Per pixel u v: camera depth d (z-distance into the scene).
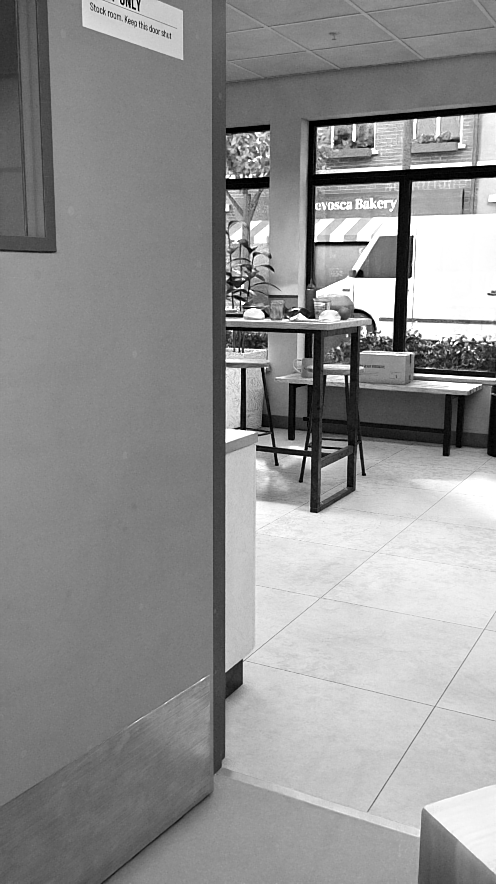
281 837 1.801
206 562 1.824
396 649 2.717
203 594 1.828
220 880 1.672
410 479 5.010
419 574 3.405
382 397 6.242
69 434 1.443
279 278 6.466
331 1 4.507
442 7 4.595
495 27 4.945
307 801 1.926
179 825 1.839
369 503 4.472
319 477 4.259
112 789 1.645
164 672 1.744
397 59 5.695
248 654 2.674
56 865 1.537
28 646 1.421
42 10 1.291
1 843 1.419
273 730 2.226
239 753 2.118
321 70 6.010
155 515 1.661
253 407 6.429
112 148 1.451
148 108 1.513
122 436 1.555
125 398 1.550
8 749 1.410
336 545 3.767
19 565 1.384
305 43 5.319
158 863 1.719
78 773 1.558
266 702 2.373
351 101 5.977
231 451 2.252
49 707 1.478
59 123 1.347
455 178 5.879
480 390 5.898
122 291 1.511
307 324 4.095
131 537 1.609
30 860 1.480
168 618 1.734
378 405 6.267
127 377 1.548
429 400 6.080
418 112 5.917
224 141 1.812
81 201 1.405
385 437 6.280
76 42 1.357
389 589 3.239
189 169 1.627
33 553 1.406
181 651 1.785
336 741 2.176
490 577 3.376
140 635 1.665
